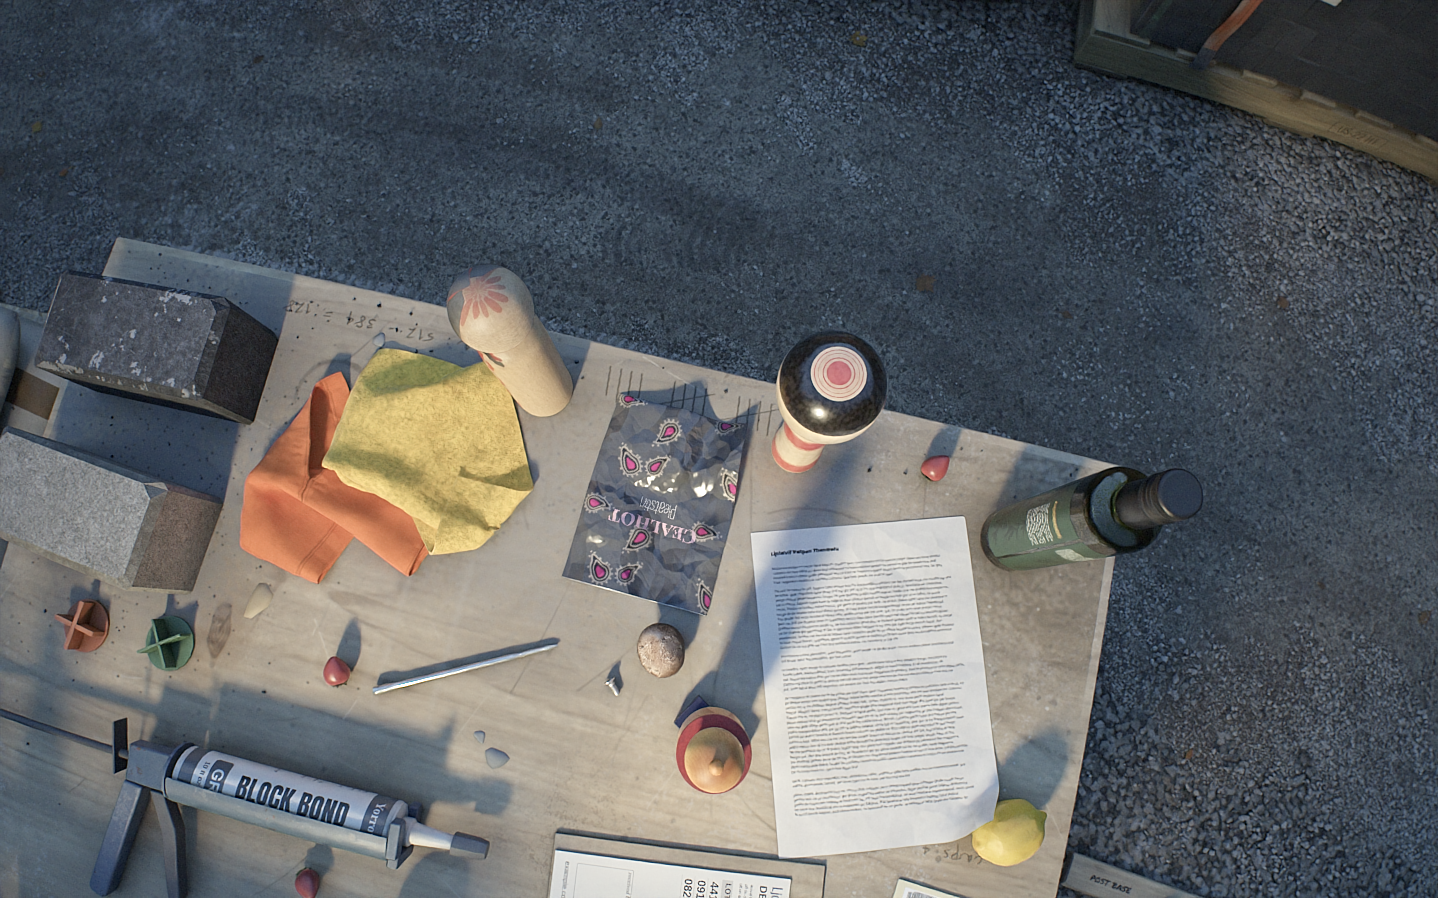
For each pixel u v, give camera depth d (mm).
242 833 713
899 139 1688
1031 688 736
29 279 1647
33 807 715
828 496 770
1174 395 1579
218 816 716
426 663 743
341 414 785
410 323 805
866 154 1680
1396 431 1566
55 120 1722
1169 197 1664
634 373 794
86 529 667
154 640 744
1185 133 1698
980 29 1735
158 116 1716
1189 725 1463
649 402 780
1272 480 1547
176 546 713
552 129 1696
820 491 771
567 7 1756
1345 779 1436
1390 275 1636
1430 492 1539
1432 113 1491
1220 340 1602
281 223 1660
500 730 732
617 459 772
